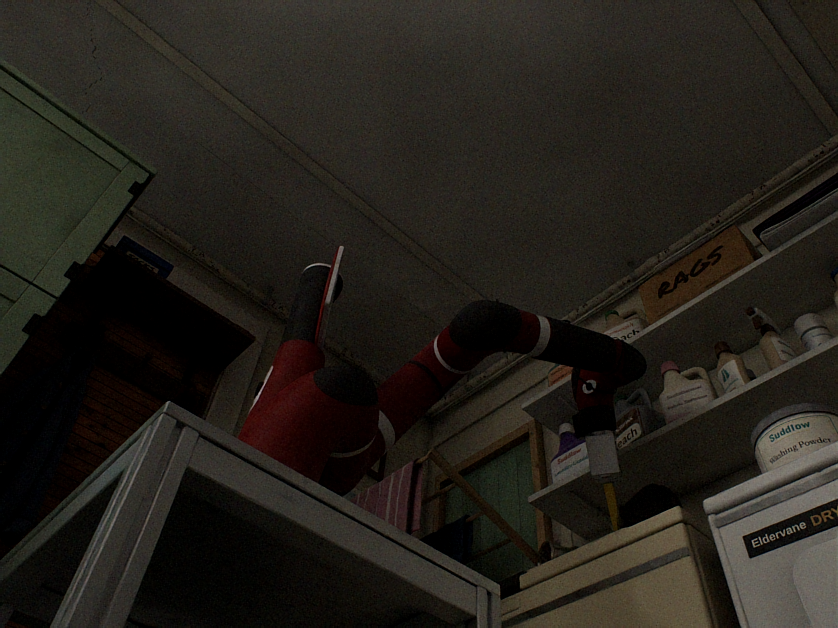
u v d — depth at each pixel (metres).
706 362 1.932
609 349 1.471
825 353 1.437
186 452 0.618
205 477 0.623
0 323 1.352
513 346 1.375
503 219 2.314
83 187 1.706
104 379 1.953
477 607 0.776
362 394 1.044
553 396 2.058
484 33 1.919
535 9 1.870
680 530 0.851
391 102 2.066
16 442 1.478
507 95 2.032
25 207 1.551
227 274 2.427
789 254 1.681
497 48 1.944
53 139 1.723
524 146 2.136
